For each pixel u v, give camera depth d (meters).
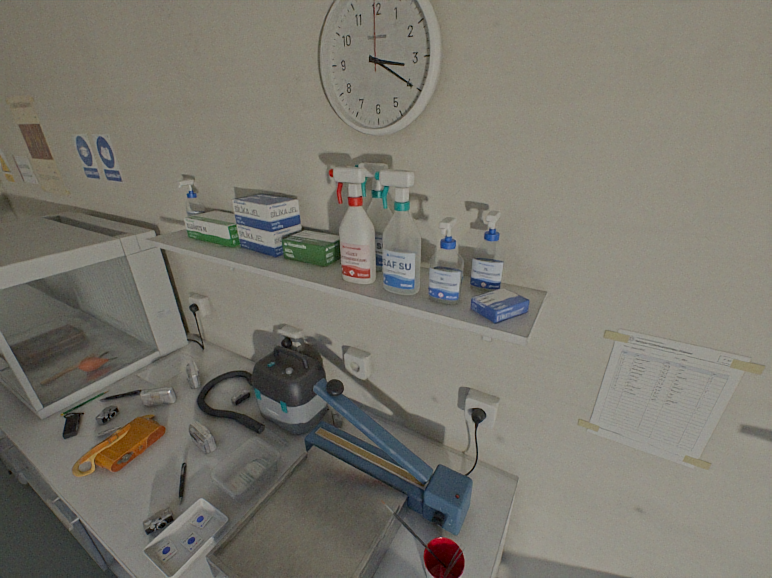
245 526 0.857
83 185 1.785
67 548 1.725
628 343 0.754
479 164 0.773
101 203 1.758
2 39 1.647
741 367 0.668
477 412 0.962
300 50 0.890
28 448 1.162
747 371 0.665
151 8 1.095
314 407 1.186
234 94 1.054
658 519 0.872
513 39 0.659
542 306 0.761
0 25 1.607
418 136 0.819
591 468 0.914
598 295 0.750
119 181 1.584
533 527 1.094
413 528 0.919
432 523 0.929
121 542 0.896
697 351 0.695
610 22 0.584
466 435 1.093
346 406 0.991
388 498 0.917
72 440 1.189
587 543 1.011
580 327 0.794
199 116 1.166
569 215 0.721
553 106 0.666
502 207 0.782
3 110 1.938
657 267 0.678
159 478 1.057
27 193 2.222
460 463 1.092
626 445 0.842
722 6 0.517
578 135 0.663
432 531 0.911
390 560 0.852
